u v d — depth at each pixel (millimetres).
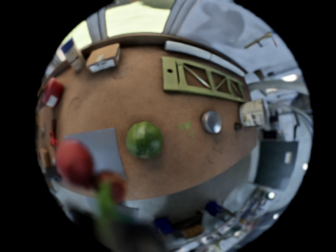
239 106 406
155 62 263
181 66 278
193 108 298
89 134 182
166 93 270
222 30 193
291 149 598
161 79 267
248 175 1965
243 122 393
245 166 1838
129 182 213
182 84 271
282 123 2562
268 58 219
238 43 249
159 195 238
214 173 316
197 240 422
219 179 1444
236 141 374
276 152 1159
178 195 1149
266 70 385
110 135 207
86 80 174
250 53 290
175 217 1090
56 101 93
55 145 95
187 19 163
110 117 211
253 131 465
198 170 290
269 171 1266
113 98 215
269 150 1430
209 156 309
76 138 159
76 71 139
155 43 258
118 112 220
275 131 1783
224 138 341
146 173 234
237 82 408
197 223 1082
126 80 229
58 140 113
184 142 279
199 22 174
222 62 346
